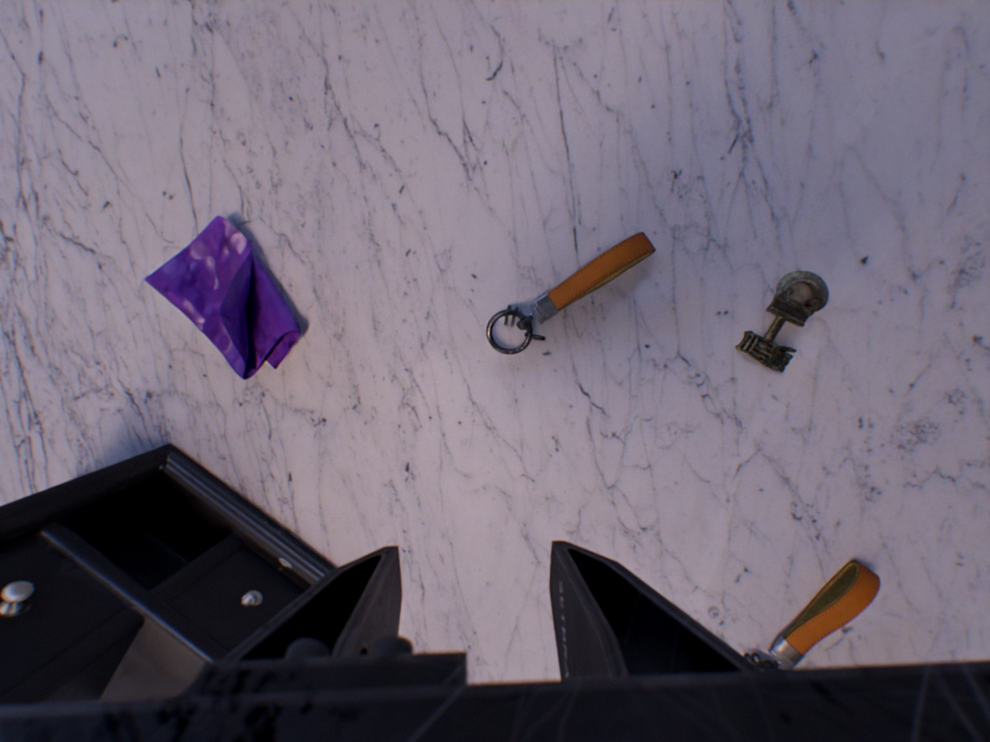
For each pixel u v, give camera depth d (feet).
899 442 1.087
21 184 1.352
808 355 1.091
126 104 1.269
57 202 1.342
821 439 1.112
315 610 0.272
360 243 1.221
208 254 1.232
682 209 1.091
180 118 1.250
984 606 1.107
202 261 1.234
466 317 1.204
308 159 1.212
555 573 0.321
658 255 1.112
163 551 1.351
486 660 1.330
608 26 1.062
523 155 1.129
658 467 1.181
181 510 1.342
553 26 1.080
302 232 1.241
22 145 1.335
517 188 1.141
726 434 1.144
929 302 1.039
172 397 1.372
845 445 1.106
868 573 1.088
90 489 1.129
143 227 1.311
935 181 1.006
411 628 1.353
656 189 1.093
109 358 1.387
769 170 1.052
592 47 1.073
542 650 1.299
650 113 1.073
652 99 1.069
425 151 1.163
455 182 1.162
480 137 1.138
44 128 1.317
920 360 1.057
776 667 1.161
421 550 1.314
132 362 1.376
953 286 1.027
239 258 1.234
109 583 1.023
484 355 1.210
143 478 1.271
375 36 1.144
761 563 1.174
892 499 1.106
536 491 1.239
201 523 1.337
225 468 1.377
